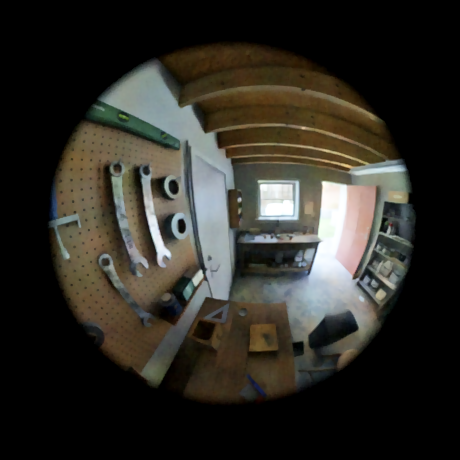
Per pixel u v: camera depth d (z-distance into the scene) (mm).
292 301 1311
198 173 718
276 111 541
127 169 206
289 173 1869
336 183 1620
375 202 799
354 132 361
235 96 458
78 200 77
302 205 1984
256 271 2037
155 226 322
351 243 1476
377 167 390
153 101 193
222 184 1330
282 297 1446
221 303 695
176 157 433
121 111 89
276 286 1725
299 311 1087
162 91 197
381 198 689
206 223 880
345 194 1677
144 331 180
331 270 1692
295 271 1864
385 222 608
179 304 342
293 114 514
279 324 459
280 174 1919
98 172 116
